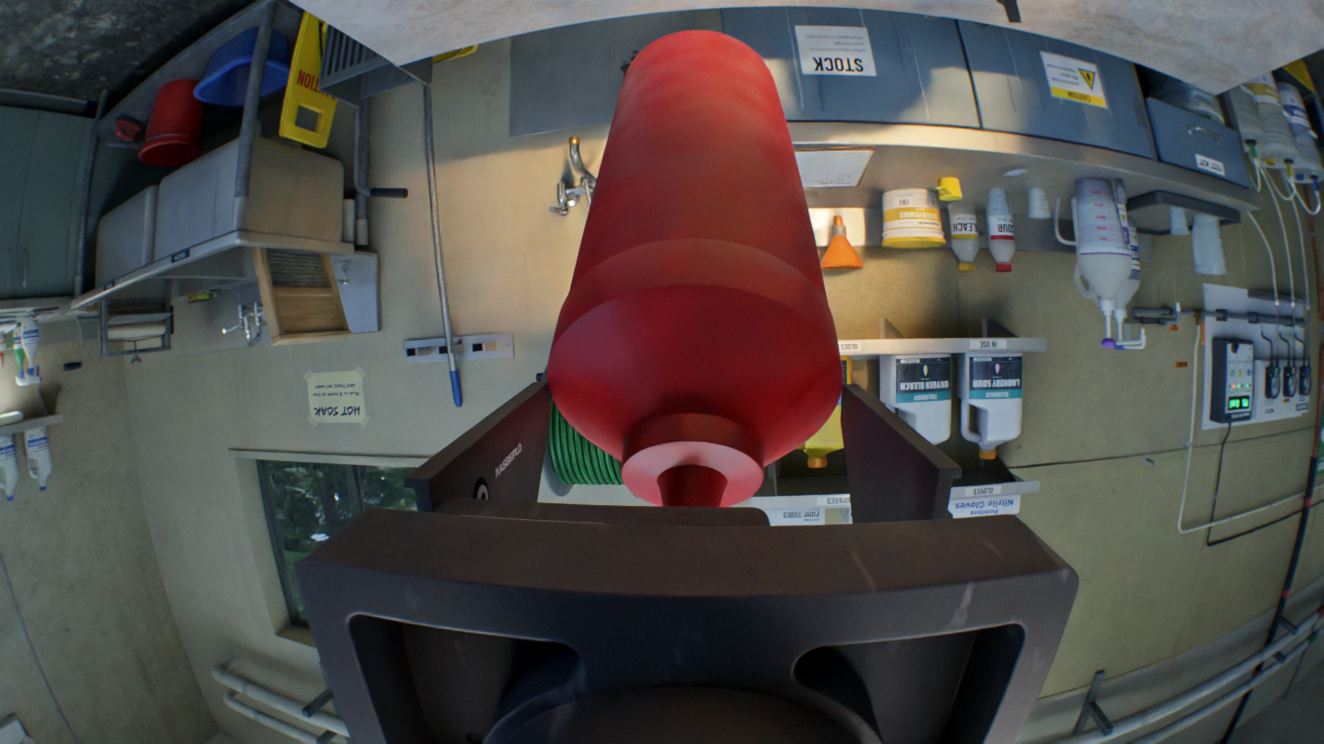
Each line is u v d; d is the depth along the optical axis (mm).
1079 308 1355
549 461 1370
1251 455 1211
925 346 1217
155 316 1636
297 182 1338
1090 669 1439
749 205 154
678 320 134
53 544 1498
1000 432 1256
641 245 144
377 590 64
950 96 826
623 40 1506
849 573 62
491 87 1603
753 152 174
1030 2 491
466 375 1717
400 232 1708
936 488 89
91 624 1636
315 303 1415
